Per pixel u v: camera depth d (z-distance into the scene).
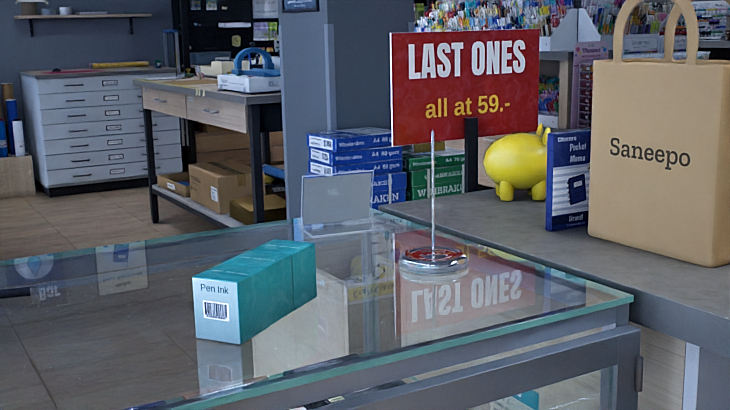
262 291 0.844
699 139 1.021
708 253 1.029
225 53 7.098
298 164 3.715
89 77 6.270
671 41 1.155
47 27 6.752
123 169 6.505
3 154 6.404
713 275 1.002
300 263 0.913
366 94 3.471
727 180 1.017
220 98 4.009
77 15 6.659
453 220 1.311
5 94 6.534
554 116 5.120
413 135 1.559
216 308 0.818
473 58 1.598
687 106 1.030
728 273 1.008
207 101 4.252
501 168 1.421
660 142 1.072
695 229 1.042
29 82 6.363
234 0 7.370
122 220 5.522
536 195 1.436
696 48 1.009
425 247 1.100
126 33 7.066
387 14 3.458
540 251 1.123
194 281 0.823
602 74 1.141
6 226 5.429
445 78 1.574
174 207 5.887
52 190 6.339
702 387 0.952
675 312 0.916
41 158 6.321
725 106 0.992
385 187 3.285
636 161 1.109
